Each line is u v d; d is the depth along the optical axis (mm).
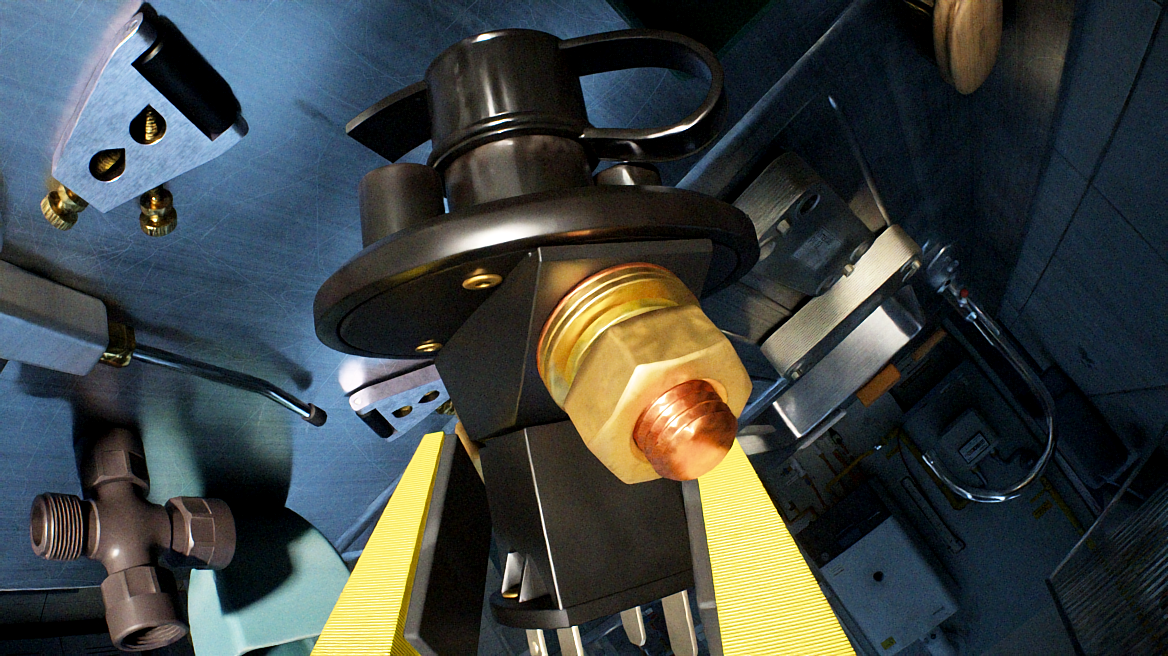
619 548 77
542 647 85
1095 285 550
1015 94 385
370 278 67
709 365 61
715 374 62
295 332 254
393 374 318
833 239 445
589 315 66
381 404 311
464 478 88
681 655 81
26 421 193
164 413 241
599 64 100
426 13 182
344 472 366
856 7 294
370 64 184
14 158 131
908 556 2454
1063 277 637
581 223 64
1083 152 381
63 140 134
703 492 70
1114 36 250
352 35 173
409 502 79
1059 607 511
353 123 101
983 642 2430
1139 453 821
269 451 306
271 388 251
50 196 142
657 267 70
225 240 200
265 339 247
